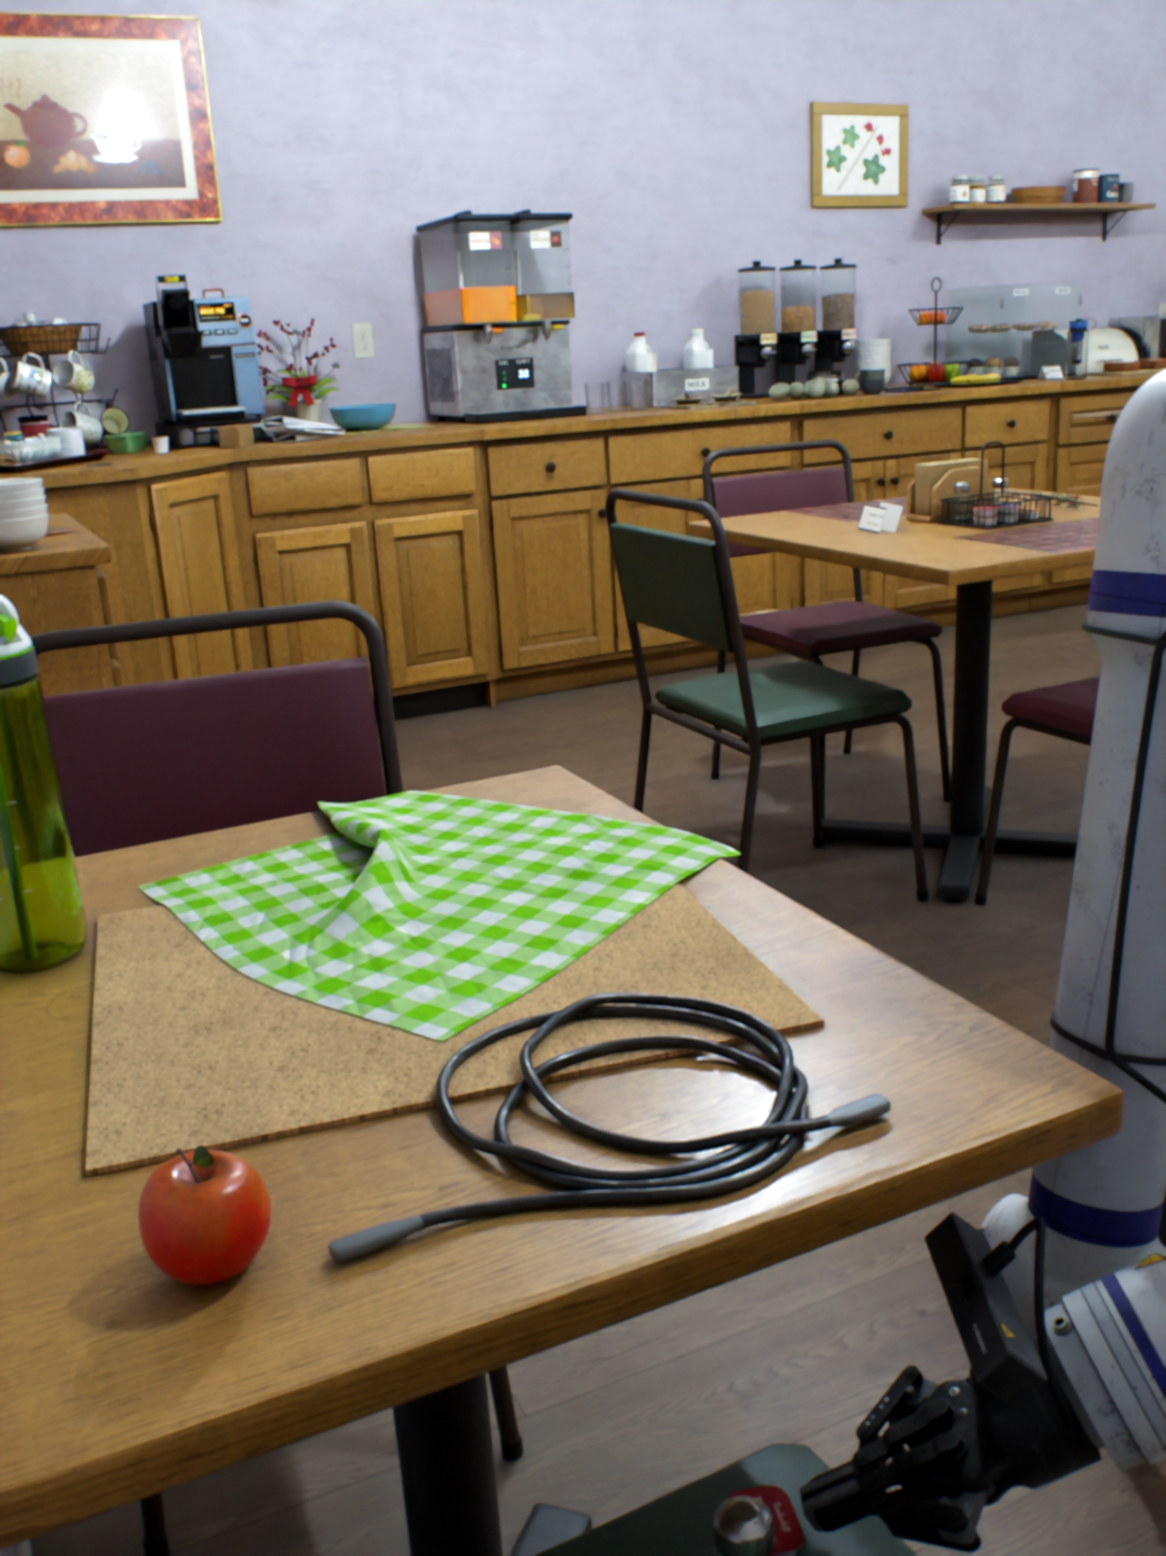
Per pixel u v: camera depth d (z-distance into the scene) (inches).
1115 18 228.38
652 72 196.44
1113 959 33.93
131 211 171.30
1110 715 34.54
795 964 37.47
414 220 187.32
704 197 204.75
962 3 215.21
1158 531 32.69
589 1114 30.79
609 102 194.85
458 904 42.17
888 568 100.69
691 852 45.56
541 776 54.84
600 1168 28.17
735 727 105.69
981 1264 31.55
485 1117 30.90
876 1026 33.92
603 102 194.47
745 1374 63.99
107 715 63.88
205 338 166.80
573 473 179.51
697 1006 34.72
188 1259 24.78
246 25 172.15
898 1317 67.10
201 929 41.37
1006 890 116.36
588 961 37.93
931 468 116.33
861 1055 32.62
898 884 118.89
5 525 94.91
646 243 202.64
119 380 176.35
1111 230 239.10
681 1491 35.07
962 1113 29.99
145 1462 22.15
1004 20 219.26
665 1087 31.72
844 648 130.96
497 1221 27.20
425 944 39.48
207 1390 23.10
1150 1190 35.56
